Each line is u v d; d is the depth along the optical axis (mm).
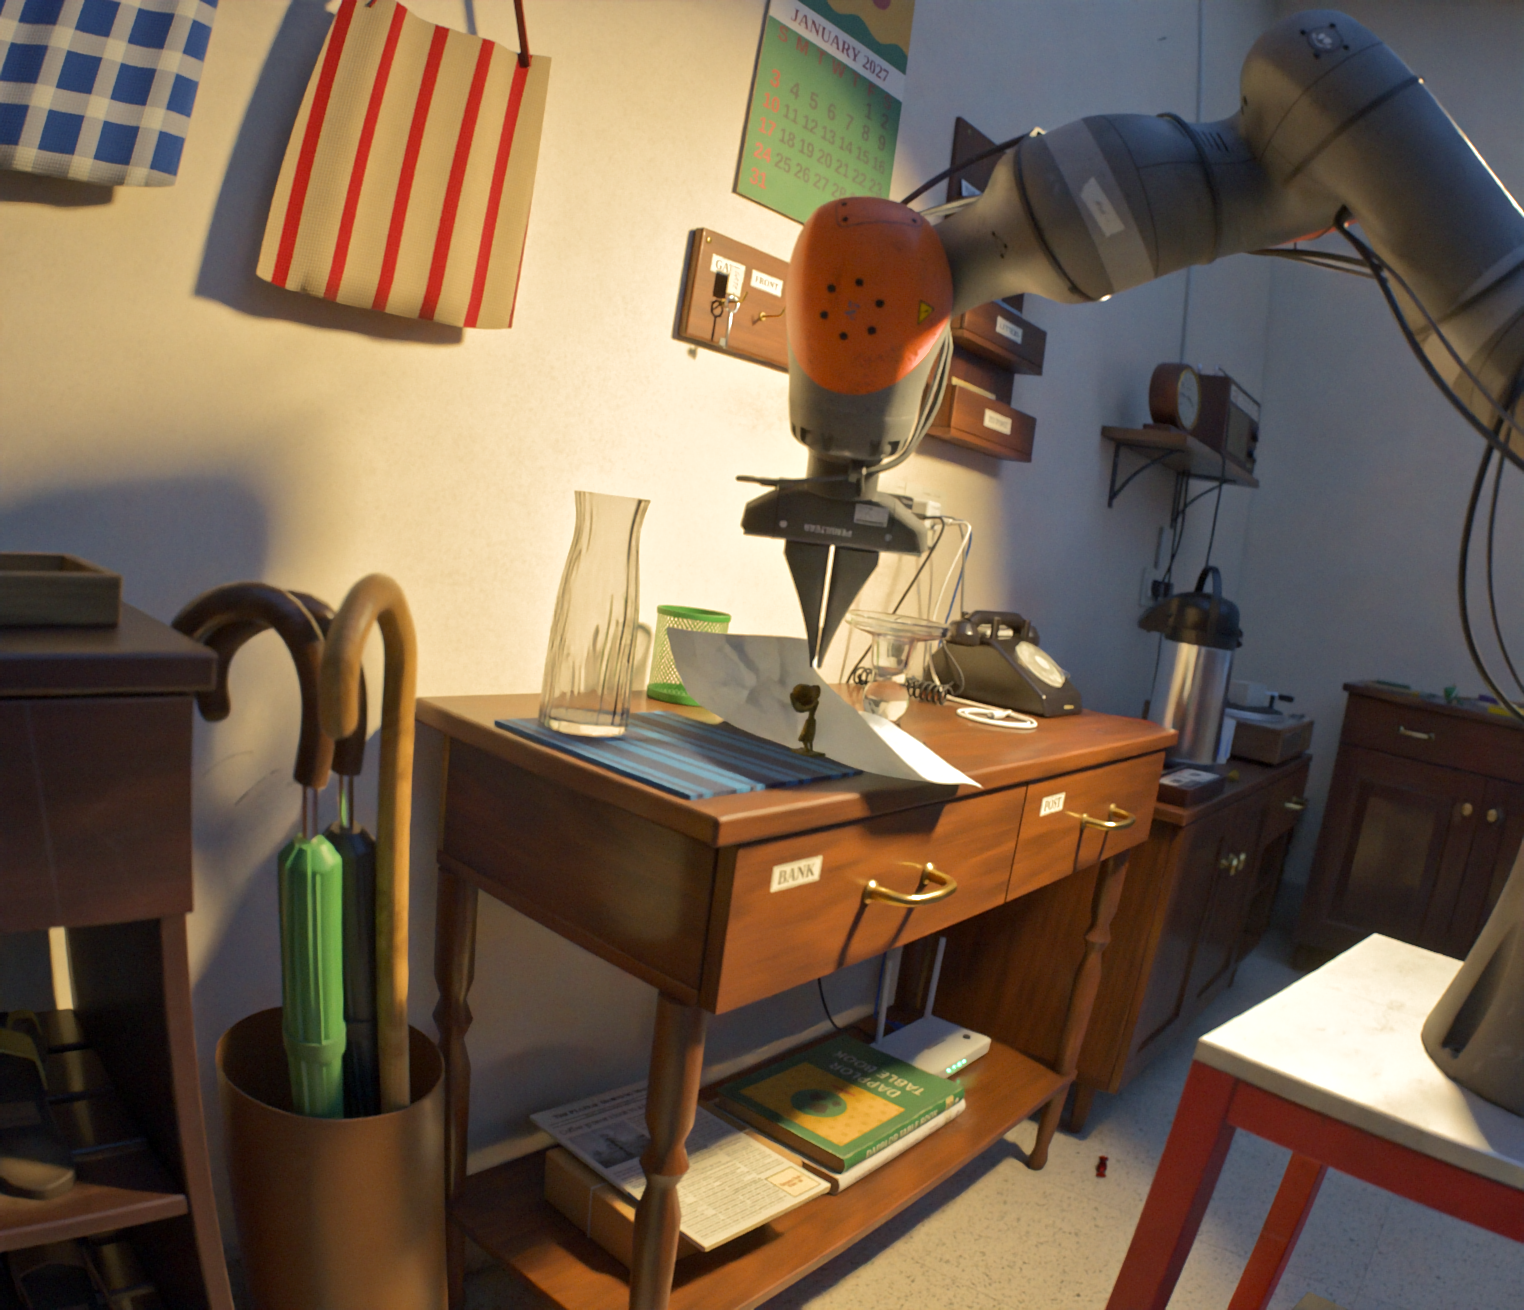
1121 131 667
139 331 709
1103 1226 1427
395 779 684
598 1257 993
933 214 871
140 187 674
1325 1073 581
